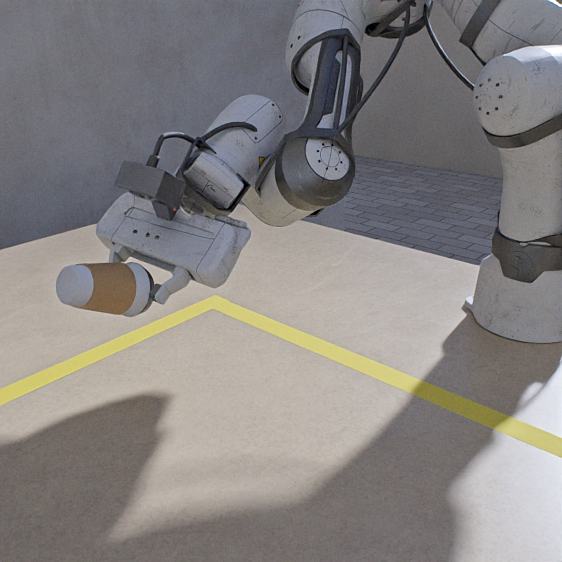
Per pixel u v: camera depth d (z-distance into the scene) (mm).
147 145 1759
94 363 825
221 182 717
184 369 807
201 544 538
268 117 810
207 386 769
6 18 1382
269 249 1220
